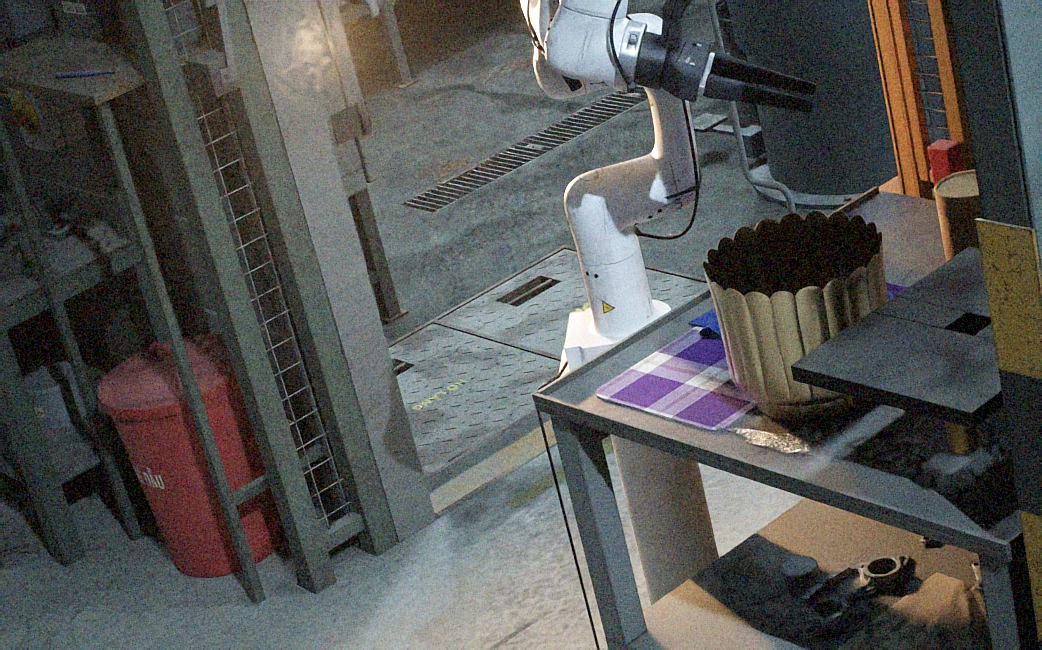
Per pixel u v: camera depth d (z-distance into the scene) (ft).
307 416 14.215
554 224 18.181
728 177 18.218
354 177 16.753
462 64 22.624
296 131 12.991
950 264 8.036
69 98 12.612
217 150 13.591
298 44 12.892
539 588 13.138
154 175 14.409
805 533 9.660
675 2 8.046
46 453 14.526
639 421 8.501
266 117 12.844
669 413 8.485
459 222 18.713
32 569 14.852
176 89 12.433
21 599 14.503
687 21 22.183
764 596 9.278
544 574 13.268
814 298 7.868
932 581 9.079
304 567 13.641
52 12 14.027
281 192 13.001
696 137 19.210
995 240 6.500
